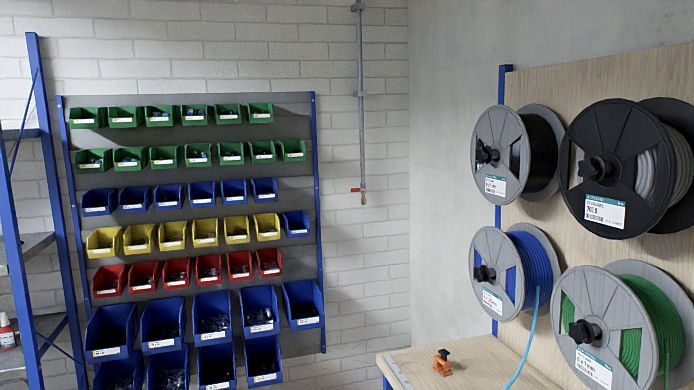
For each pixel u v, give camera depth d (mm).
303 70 1949
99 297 1713
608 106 815
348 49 1988
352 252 2148
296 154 1823
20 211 1742
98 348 1728
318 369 2198
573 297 936
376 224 2159
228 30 1842
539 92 1189
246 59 1879
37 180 1741
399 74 2071
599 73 999
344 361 2230
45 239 1663
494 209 1500
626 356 828
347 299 2181
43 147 1692
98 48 1726
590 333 861
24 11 1643
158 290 1925
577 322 891
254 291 2027
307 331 2134
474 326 1685
